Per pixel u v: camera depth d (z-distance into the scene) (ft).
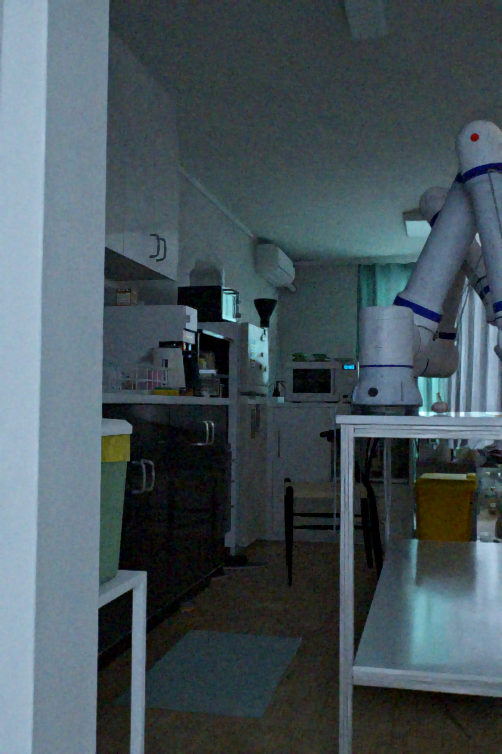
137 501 8.670
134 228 10.809
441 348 10.538
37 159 2.297
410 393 7.446
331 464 16.191
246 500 14.359
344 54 10.920
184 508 10.283
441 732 6.766
